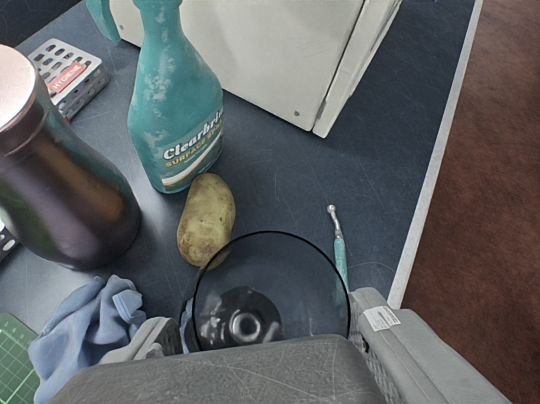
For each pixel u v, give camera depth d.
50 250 0.258
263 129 0.426
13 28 0.421
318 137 0.432
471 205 1.461
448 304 1.236
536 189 1.557
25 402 0.262
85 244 0.267
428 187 0.419
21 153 0.176
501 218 1.451
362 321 0.097
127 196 0.298
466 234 1.388
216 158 0.386
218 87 0.300
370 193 0.403
